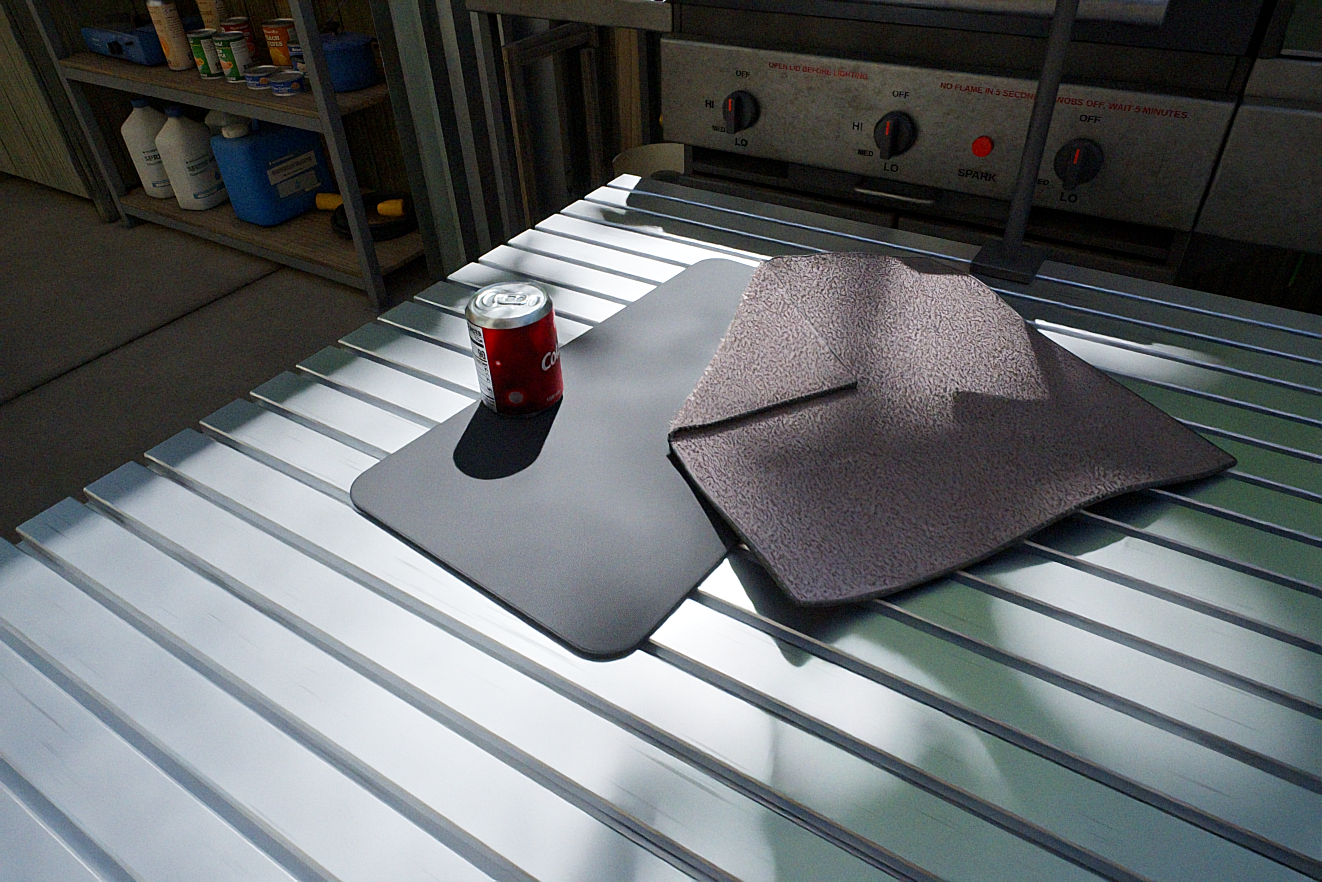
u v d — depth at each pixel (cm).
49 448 186.3
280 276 249.4
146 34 234.7
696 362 73.8
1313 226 84.5
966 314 77.1
